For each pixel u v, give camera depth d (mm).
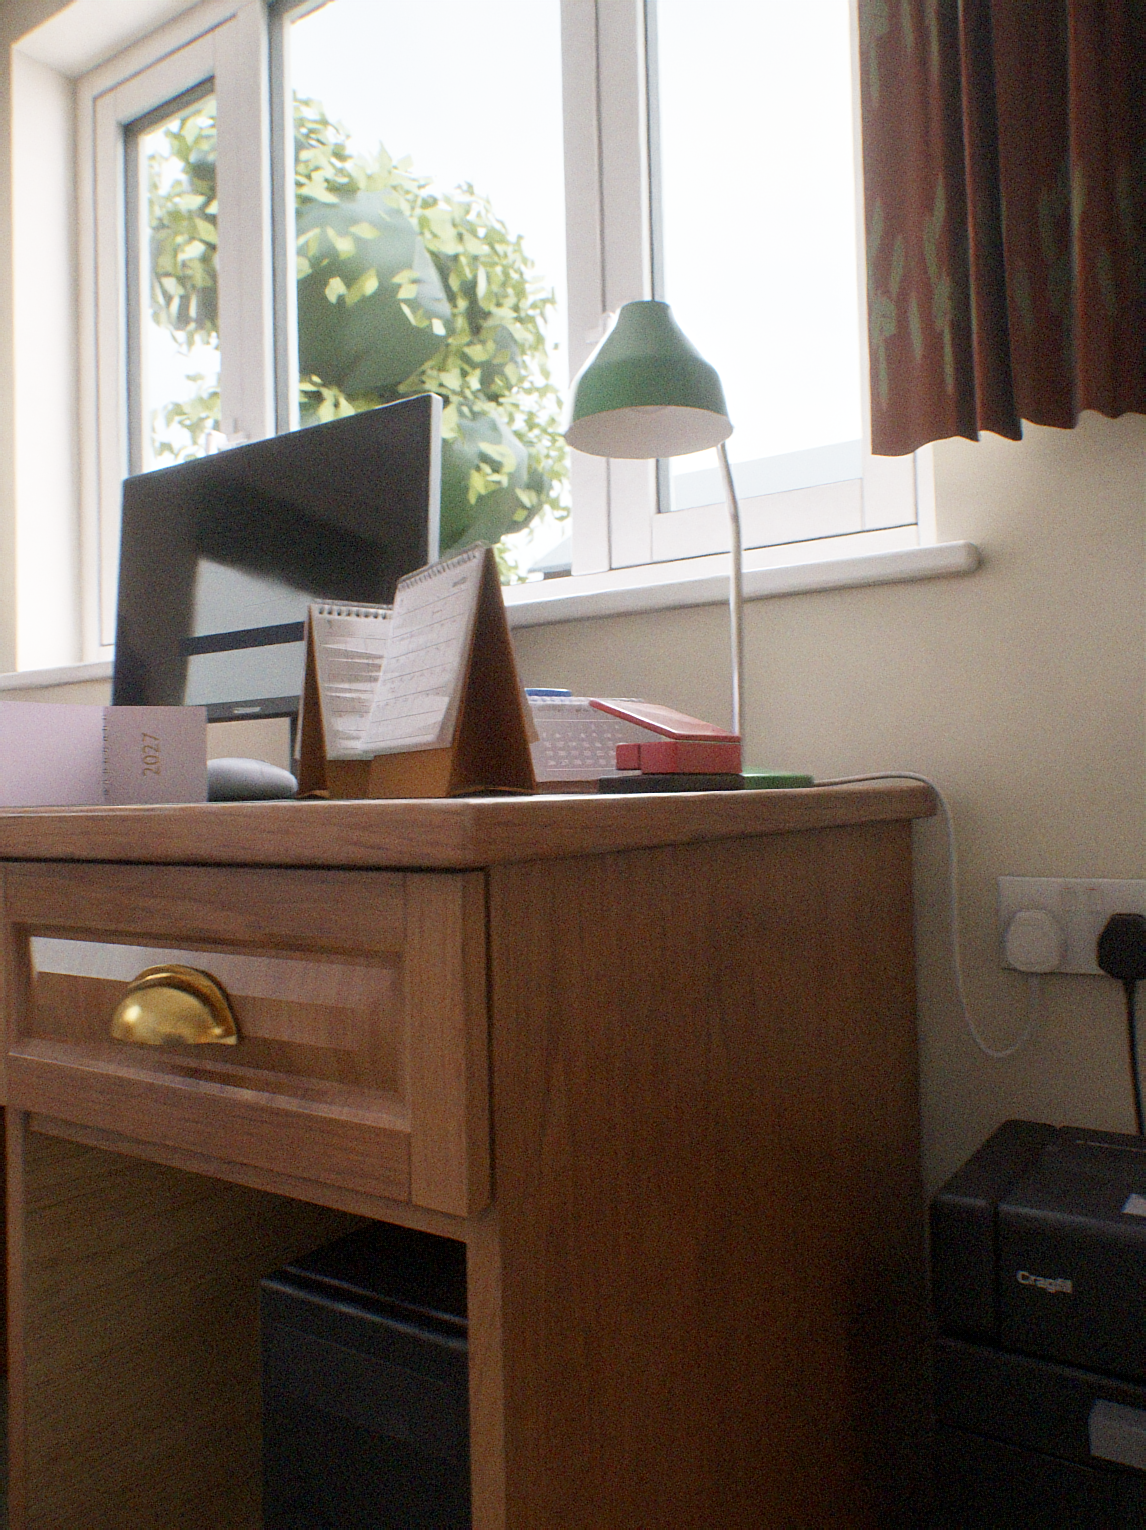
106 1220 805
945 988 1096
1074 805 1033
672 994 681
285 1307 695
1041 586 1051
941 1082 1097
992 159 1007
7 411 2016
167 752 906
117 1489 805
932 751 1105
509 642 751
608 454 984
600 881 620
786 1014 818
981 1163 872
